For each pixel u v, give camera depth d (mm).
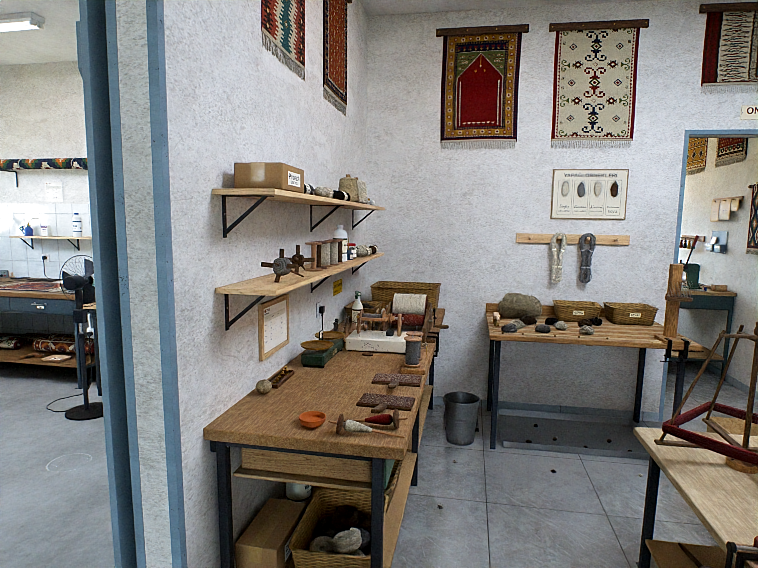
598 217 3523
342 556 1648
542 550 2182
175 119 1347
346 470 1574
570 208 3551
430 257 3795
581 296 3627
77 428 3371
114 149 1316
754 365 1647
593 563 2098
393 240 3831
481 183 3654
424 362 2232
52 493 2566
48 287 4379
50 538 2202
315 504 1991
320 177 2665
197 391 1514
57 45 4313
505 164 3606
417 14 3582
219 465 1603
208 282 1555
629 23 3316
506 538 2264
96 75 1299
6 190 5065
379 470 1501
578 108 3460
